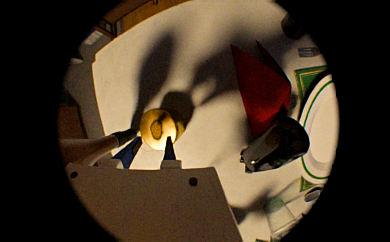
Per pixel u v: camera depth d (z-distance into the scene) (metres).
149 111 0.170
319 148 0.168
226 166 0.219
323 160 0.169
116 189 0.054
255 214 0.230
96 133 1.227
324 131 0.161
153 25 0.192
